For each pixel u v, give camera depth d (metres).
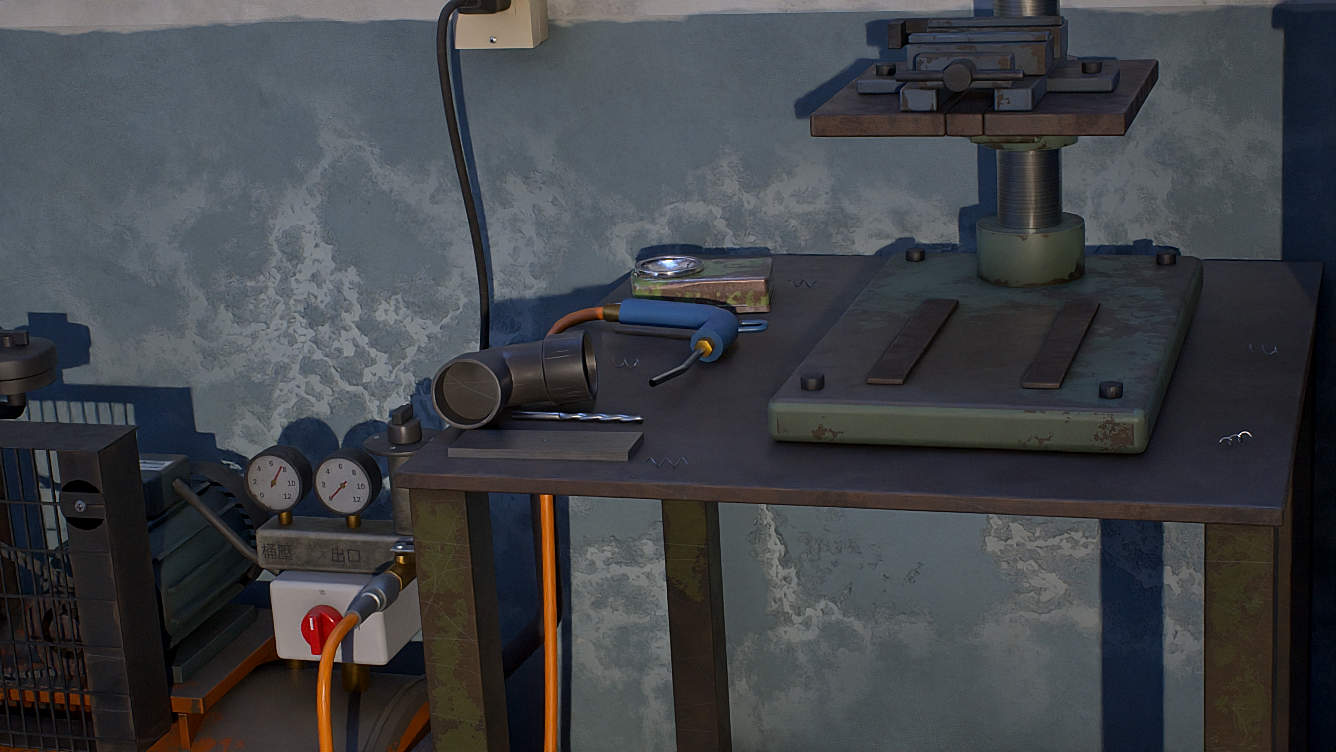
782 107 2.031
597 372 1.682
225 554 2.108
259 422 2.266
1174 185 1.954
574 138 2.093
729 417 1.617
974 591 2.105
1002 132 1.525
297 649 2.010
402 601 2.017
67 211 2.261
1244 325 1.755
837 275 1.968
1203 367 1.662
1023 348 1.625
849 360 1.622
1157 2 1.917
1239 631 1.427
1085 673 2.097
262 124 2.176
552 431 1.591
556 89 2.085
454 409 1.631
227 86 2.176
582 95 2.080
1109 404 1.495
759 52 2.023
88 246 2.265
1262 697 1.434
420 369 2.201
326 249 2.194
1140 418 1.482
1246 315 1.780
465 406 1.629
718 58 2.035
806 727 2.191
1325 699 2.041
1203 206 1.952
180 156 2.210
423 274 2.173
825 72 2.012
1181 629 2.060
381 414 2.226
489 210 2.136
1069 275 1.781
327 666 1.813
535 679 2.259
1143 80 1.605
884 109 1.559
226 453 2.286
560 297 2.140
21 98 2.241
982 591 2.103
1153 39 1.926
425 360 2.197
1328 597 2.015
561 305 2.142
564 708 2.258
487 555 1.591
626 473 1.518
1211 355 1.688
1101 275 1.798
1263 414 1.555
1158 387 1.545
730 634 2.186
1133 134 1.952
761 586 2.164
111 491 1.904
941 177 2.009
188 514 2.091
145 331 2.274
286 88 2.159
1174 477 1.449
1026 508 1.433
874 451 1.530
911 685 2.149
